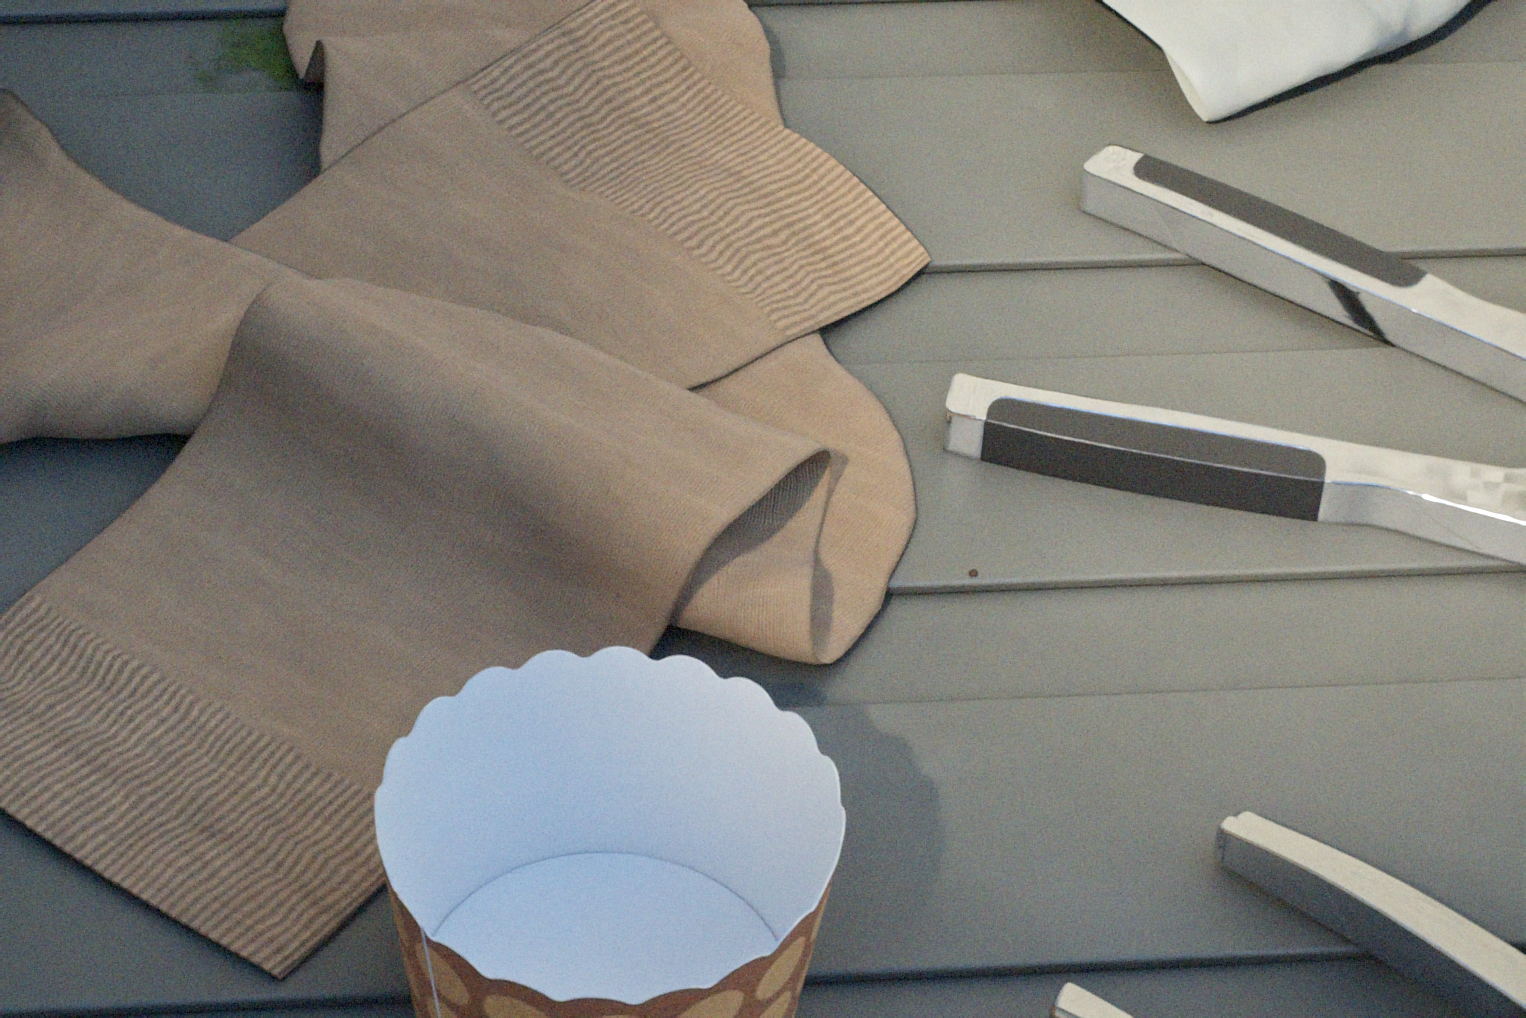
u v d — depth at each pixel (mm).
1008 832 672
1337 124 817
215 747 676
